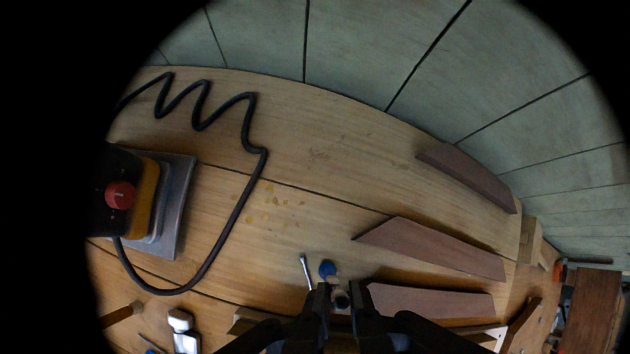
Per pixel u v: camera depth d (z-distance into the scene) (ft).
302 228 0.564
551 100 0.345
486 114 0.572
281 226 0.543
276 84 0.518
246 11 0.266
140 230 0.280
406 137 0.688
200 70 0.401
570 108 0.320
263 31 0.361
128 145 0.316
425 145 0.718
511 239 0.939
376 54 0.458
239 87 0.471
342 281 0.605
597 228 0.899
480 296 0.750
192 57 0.400
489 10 0.193
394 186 0.667
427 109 0.676
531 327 1.220
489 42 0.284
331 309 0.533
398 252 0.602
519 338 1.134
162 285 0.394
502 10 0.176
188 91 0.389
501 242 0.897
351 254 0.615
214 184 0.467
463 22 0.258
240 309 0.473
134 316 0.331
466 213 0.791
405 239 0.610
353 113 0.616
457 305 0.698
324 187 0.586
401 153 0.679
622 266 1.309
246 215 0.506
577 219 0.969
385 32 0.363
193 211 0.443
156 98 0.342
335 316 0.596
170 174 0.354
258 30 0.353
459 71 0.432
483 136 0.708
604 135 0.295
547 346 1.729
